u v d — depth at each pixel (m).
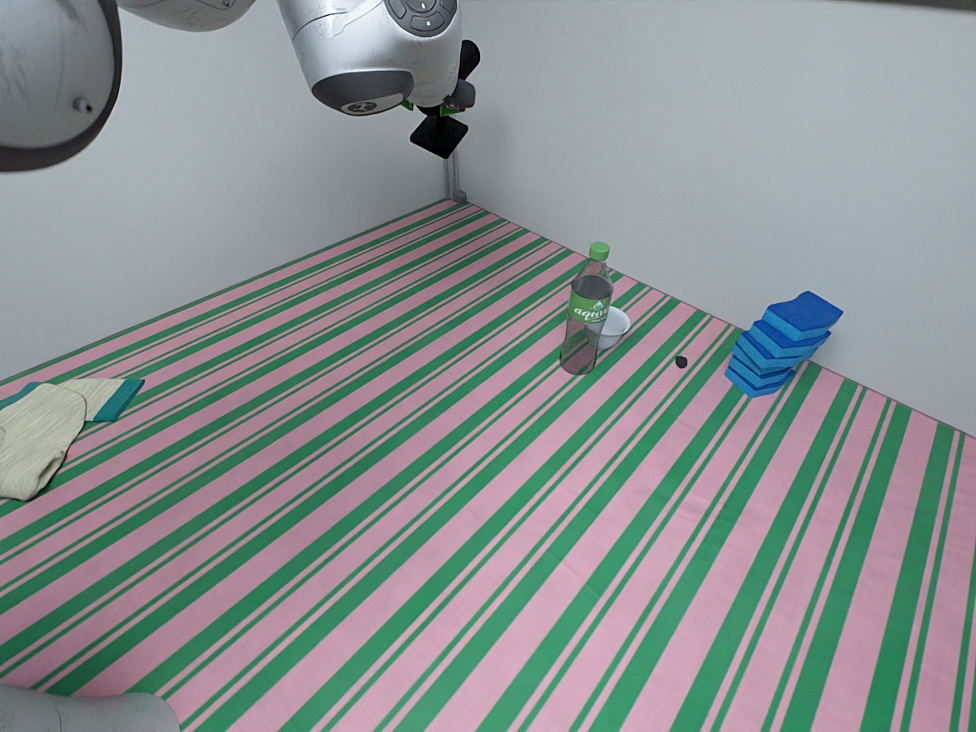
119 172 0.724
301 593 0.524
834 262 0.724
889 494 0.639
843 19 0.575
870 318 0.730
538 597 0.528
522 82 0.947
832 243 0.712
